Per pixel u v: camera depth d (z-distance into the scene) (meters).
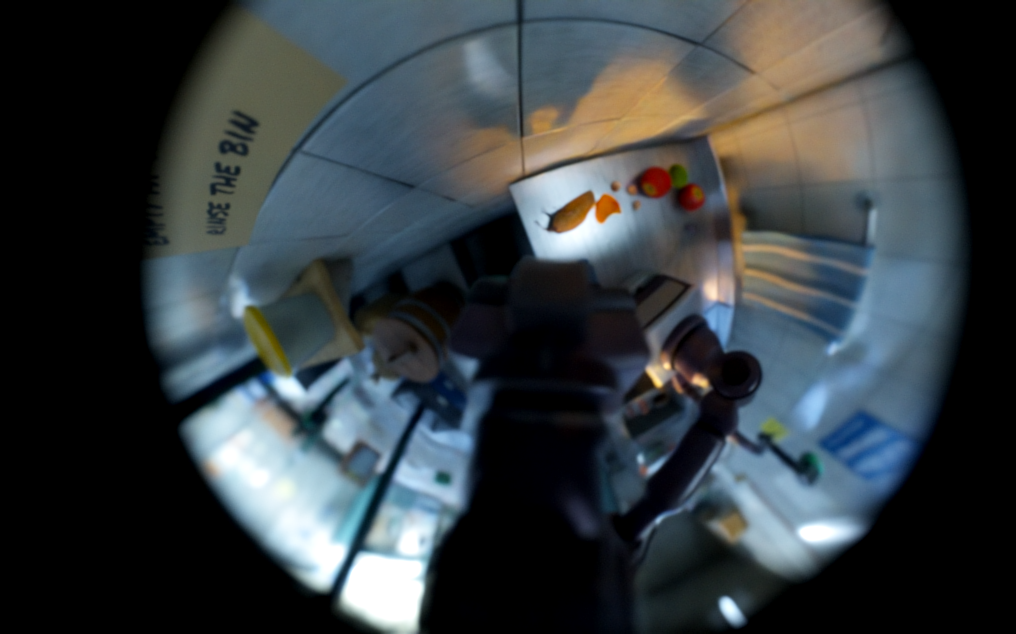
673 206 0.432
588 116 0.182
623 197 0.404
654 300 0.320
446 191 0.249
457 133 0.124
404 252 0.557
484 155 0.196
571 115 0.169
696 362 0.201
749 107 0.167
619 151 0.410
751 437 0.288
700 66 0.085
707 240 0.476
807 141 0.113
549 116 0.159
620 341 0.068
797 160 0.150
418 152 0.118
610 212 0.400
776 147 0.186
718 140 0.335
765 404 0.273
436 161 0.151
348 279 0.231
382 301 0.865
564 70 0.091
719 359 0.178
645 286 0.387
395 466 0.427
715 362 0.180
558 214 0.339
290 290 0.112
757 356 0.351
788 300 0.212
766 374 0.299
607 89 0.128
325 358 0.142
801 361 0.178
